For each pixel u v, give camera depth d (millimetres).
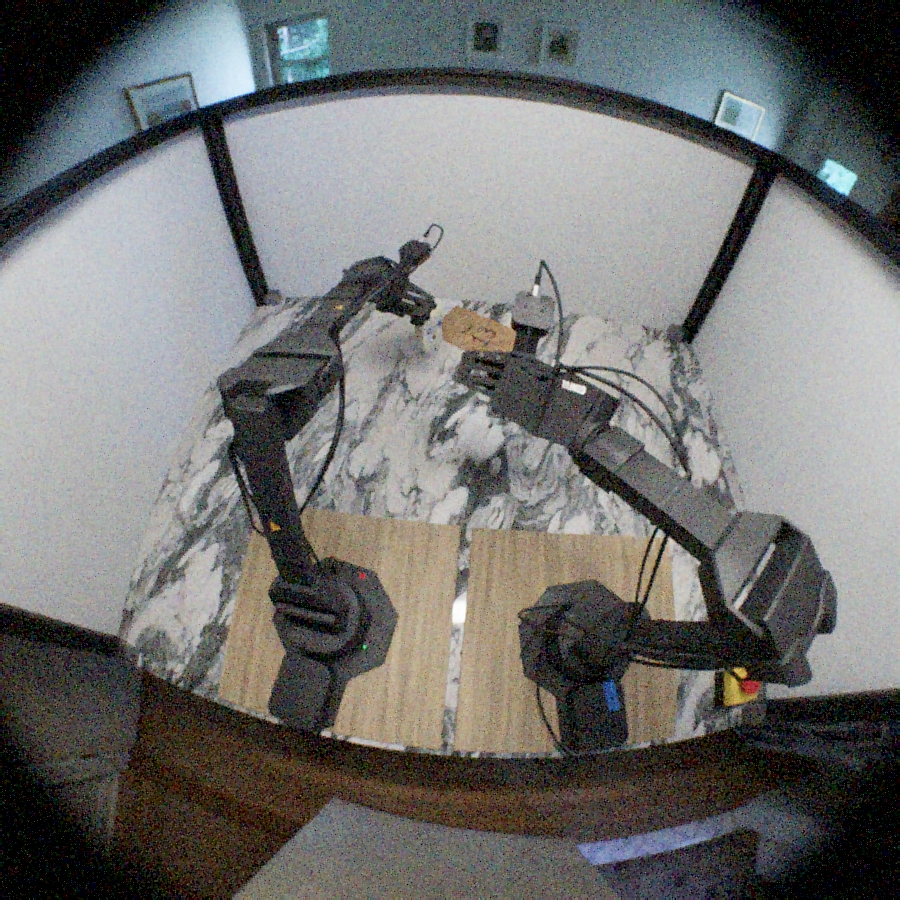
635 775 1018
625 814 926
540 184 707
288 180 707
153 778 854
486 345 927
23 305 280
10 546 289
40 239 274
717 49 1337
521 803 986
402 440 775
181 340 705
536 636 566
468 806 981
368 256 915
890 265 283
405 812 958
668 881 718
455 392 845
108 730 797
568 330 978
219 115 498
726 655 203
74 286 368
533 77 464
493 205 770
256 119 551
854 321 382
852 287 372
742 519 223
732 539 215
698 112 1857
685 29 1292
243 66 1642
